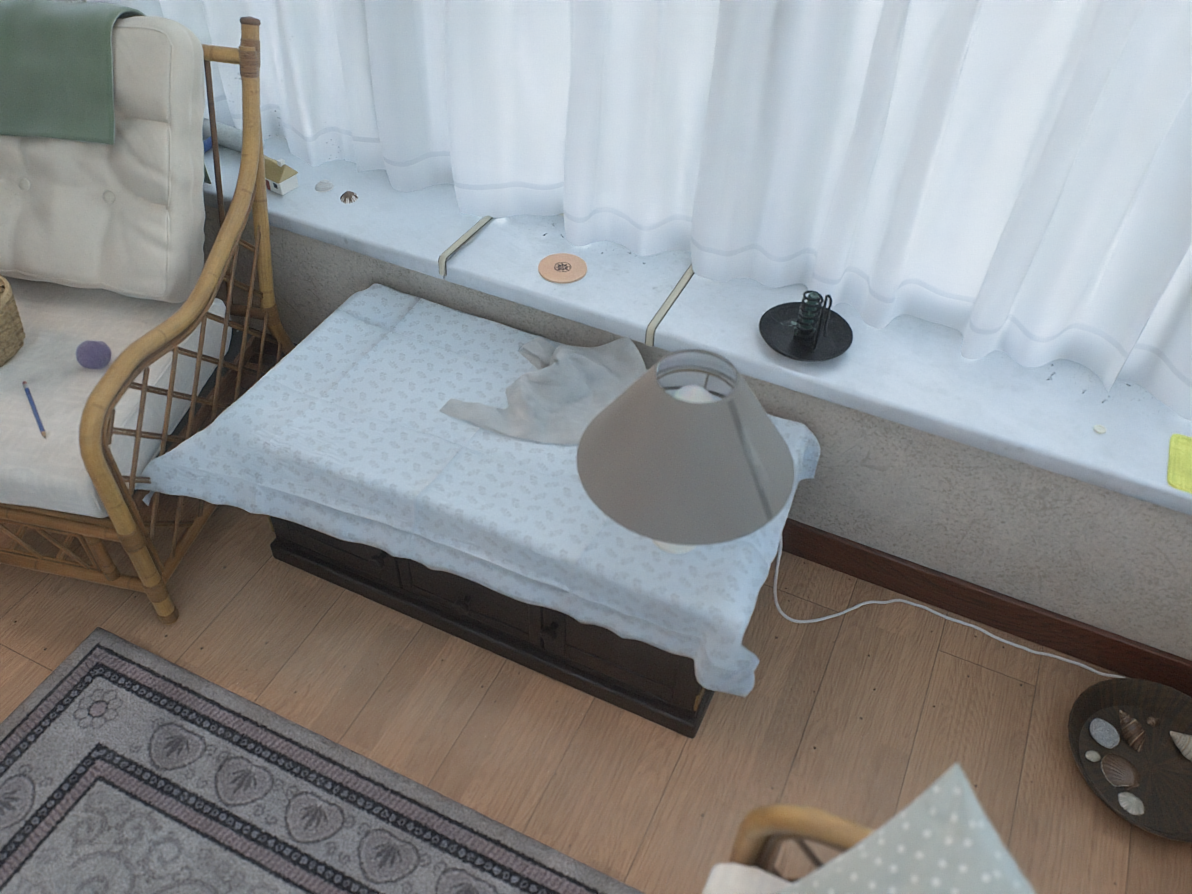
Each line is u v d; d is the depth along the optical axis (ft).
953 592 6.581
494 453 5.849
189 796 5.653
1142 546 5.746
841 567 6.898
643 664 5.805
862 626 6.626
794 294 6.427
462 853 5.463
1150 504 5.539
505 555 5.495
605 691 6.075
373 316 6.738
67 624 6.475
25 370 6.156
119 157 6.181
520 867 5.417
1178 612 5.942
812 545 6.882
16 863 5.362
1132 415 5.684
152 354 5.796
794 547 6.976
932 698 6.252
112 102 6.018
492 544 5.487
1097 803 5.786
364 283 7.233
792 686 6.287
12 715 5.982
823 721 6.117
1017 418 5.641
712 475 4.566
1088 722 6.134
